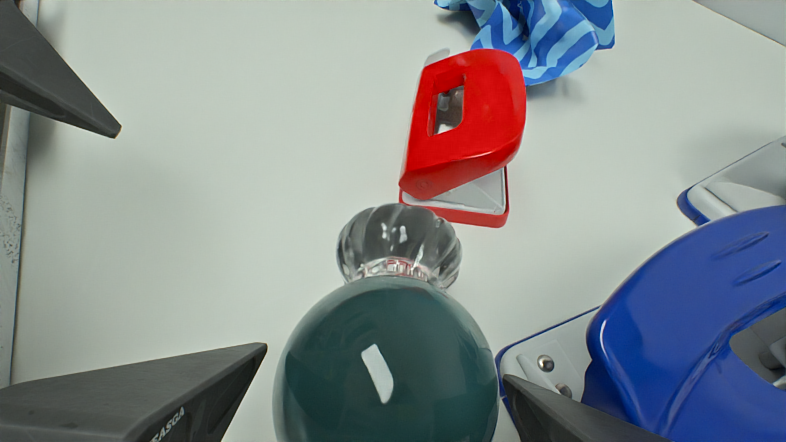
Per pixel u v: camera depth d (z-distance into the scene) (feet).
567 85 0.970
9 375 0.472
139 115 0.792
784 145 0.785
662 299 0.311
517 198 0.720
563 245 0.660
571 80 0.985
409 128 0.638
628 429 0.252
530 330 0.561
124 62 0.903
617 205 0.726
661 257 0.327
